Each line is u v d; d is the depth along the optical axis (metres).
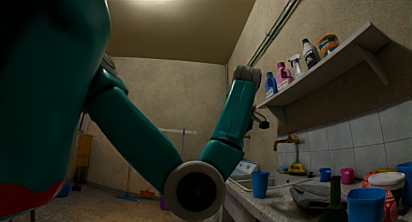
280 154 0.972
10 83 0.061
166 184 0.166
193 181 0.174
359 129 0.400
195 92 2.880
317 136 0.650
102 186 1.894
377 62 0.320
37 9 0.080
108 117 0.196
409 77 0.203
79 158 1.586
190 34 2.383
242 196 0.454
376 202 0.080
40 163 0.075
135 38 2.473
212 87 2.968
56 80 0.103
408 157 0.167
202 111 2.734
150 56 3.024
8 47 0.059
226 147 0.223
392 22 0.246
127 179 1.913
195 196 0.161
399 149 0.208
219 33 2.326
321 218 0.166
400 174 0.110
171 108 2.690
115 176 2.027
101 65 0.234
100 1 0.139
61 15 0.096
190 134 2.529
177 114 2.655
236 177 0.870
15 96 0.065
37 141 0.077
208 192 0.168
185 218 0.145
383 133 0.286
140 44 2.641
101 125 0.188
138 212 1.420
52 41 0.098
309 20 0.760
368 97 0.379
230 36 2.373
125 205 1.530
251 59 1.728
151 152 0.189
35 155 0.072
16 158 0.055
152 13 1.952
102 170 2.026
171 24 2.173
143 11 1.906
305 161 0.698
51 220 0.618
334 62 0.458
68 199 1.120
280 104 0.993
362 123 0.390
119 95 0.221
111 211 1.252
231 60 2.838
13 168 0.050
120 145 0.181
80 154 1.620
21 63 0.070
